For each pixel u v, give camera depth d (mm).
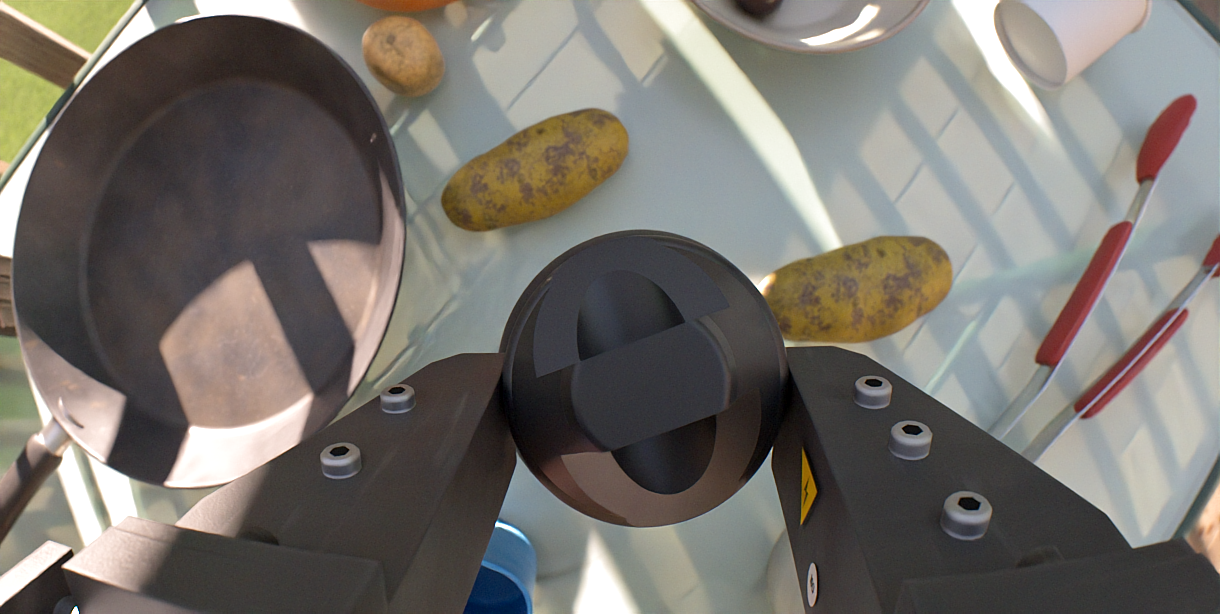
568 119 334
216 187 435
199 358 410
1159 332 188
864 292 255
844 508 65
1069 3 215
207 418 399
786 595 220
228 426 392
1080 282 223
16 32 495
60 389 406
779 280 279
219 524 86
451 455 97
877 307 253
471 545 99
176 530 75
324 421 325
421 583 77
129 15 512
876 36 252
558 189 328
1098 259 216
